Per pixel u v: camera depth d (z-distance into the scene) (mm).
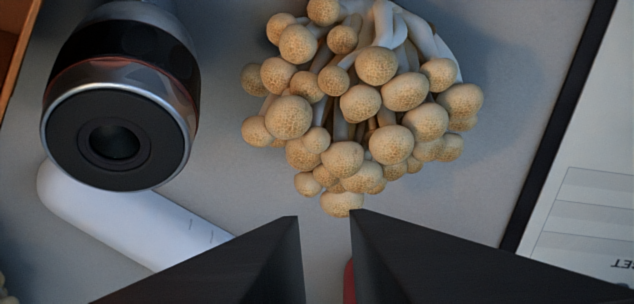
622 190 611
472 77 568
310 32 496
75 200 602
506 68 564
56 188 600
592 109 573
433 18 545
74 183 600
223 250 113
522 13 542
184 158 490
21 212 641
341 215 552
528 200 620
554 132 587
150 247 620
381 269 106
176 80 481
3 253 664
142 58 475
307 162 517
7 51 542
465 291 91
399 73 499
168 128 476
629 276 658
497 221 636
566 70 564
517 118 585
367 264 116
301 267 129
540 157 599
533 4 538
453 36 552
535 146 598
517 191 620
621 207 620
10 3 540
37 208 638
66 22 552
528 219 630
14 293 688
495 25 547
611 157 595
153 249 621
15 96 584
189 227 629
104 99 467
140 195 618
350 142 501
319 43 527
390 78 487
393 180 559
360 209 128
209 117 590
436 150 534
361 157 502
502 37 551
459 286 93
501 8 540
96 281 678
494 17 544
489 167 609
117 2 507
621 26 539
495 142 597
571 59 559
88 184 500
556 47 554
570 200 617
